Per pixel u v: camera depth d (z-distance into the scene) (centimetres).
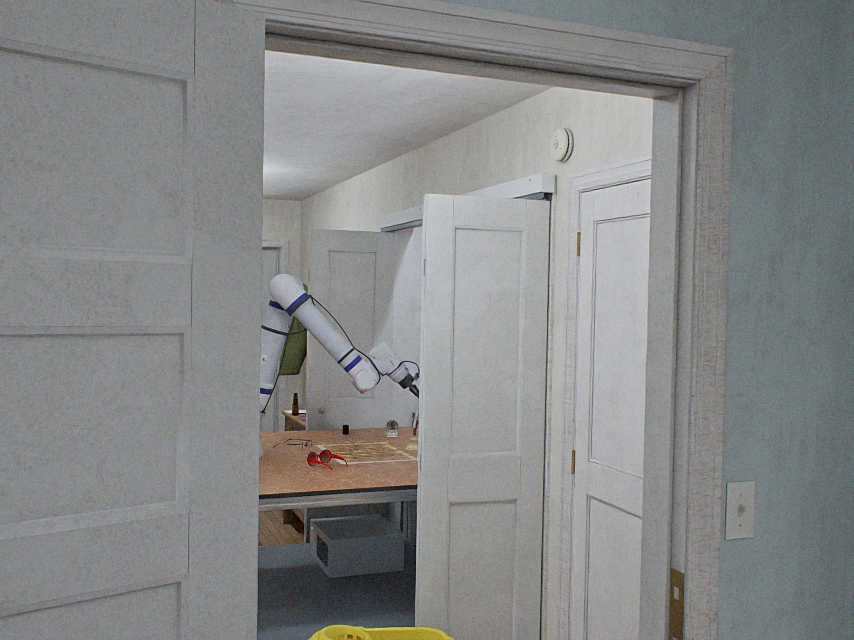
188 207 120.1
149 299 116.9
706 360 164.0
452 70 156.6
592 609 302.9
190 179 120.1
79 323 111.2
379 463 382.3
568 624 314.9
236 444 125.6
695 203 163.1
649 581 175.0
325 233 484.3
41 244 108.9
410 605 380.5
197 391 121.6
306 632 347.5
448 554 318.9
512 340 324.6
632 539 280.8
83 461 113.1
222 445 124.3
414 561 444.5
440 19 141.7
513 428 325.9
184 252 120.2
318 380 485.8
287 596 388.8
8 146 106.2
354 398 492.8
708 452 164.8
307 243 710.7
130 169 115.7
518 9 148.1
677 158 166.2
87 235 112.5
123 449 116.3
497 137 375.3
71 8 109.3
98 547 113.7
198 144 120.5
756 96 167.7
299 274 736.9
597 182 298.8
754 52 167.1
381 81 325.9
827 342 176.4
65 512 111.9
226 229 123.5
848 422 179.3
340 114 385.9
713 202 163.5
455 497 318.6
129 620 117.6
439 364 315.0
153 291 117.2
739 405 168.6
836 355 177.5
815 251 174.5
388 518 500.8
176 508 120.5
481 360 321.1
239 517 126.3
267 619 360.7
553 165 329.1
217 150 122.3
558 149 317.5
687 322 164.5
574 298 312.6
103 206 113.6
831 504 178.3
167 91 118.5
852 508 180.5
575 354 312.3
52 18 107.9
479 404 321.4
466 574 322.0
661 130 172.6
